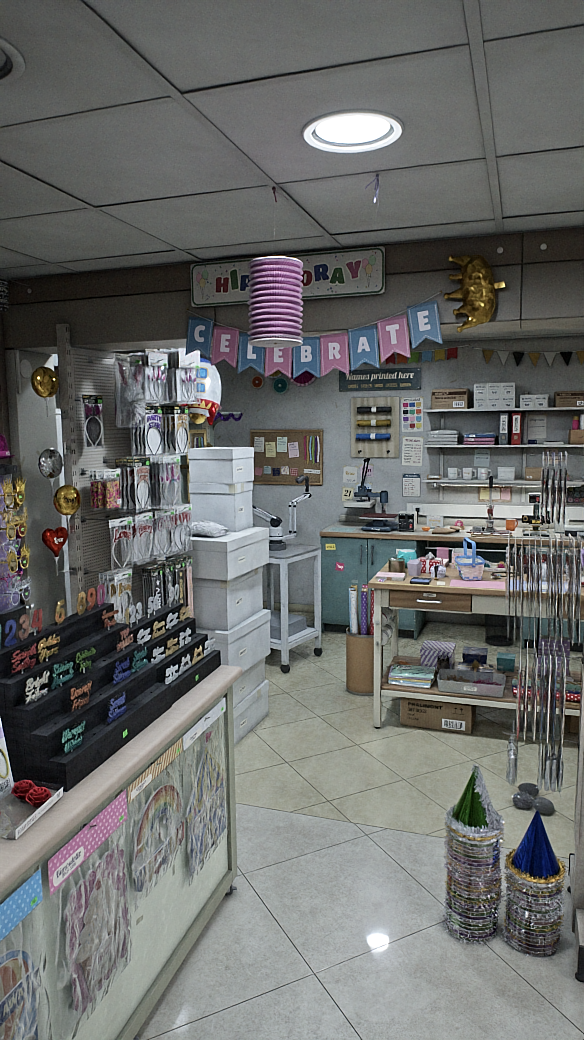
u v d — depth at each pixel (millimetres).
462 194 2135
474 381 6116
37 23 1187
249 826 3236
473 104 1521
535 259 2551
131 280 3070
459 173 1952
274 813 3342
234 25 1209
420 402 6284
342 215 2348
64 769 1795
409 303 2720
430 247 2661
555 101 1510
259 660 4280
